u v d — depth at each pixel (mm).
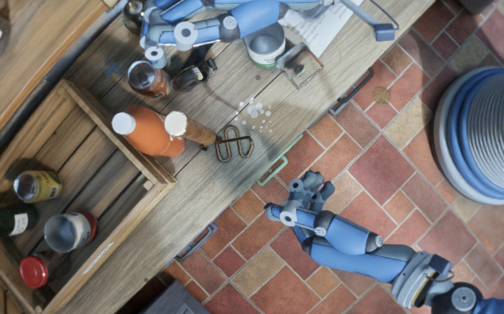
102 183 838
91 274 807
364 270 568
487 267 1607
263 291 1679
